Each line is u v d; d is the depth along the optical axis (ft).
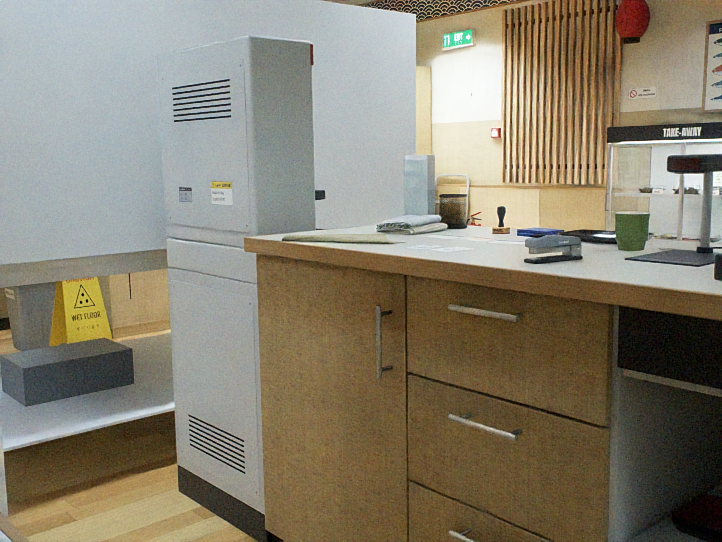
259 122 7.255
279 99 7.377
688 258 5.067
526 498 5.040
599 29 20.597
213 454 8.400
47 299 16.034
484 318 5.142
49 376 10.036
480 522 5.364
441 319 5.436
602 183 20.986
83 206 8.570
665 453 4.967
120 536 8.090
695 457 5.247
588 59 20.780
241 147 7.374
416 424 5.739
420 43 25.387
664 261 4.950
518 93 22.631
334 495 6.585
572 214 21.710
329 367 6.452
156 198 9.108
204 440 8.519
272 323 7.014
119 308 16.922
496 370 5.112
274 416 7.147
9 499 9.037
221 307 7.958
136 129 8.873
